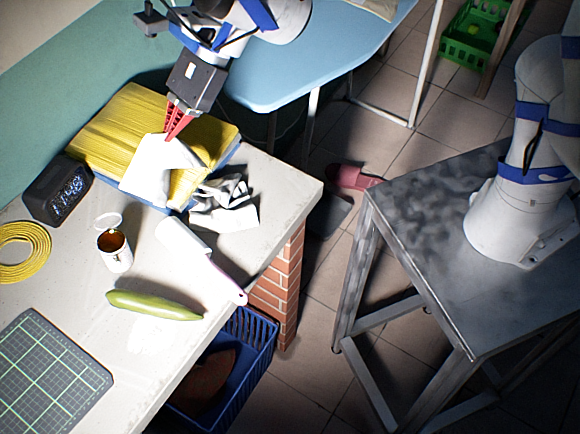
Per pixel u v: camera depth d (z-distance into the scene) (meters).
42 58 1.043
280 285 1.482
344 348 1.722
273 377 1.810
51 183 1.057
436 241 1.091
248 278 1.052
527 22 2.819
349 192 2.221
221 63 0.883
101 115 1.181
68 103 1.154
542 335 1.903
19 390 0.927
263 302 1.637
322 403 1.767
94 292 1.030
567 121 0.765
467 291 1.033
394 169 2.288
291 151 2.332
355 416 1.746
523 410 1.764
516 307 1.016
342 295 1.545
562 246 1.085
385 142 2.367
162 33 1.305
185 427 1.714
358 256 1.326
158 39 1.303
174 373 0.951
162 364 0.958
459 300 1.022
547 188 0.904
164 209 1.114
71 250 1.078
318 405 1.763
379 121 2.433
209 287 1.039
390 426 1.597
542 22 2.821
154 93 1.225
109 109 1.190
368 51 1.393
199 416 1.730
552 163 0.894
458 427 1.733
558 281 1.047
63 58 1.086
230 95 1.309
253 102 1.290
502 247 1.044
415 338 1.890
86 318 1.002
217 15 0.738
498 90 2.549
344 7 1.486
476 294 1.030
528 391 1.797
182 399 1.570
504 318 1.004
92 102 1.213
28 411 0.909
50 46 1.045
